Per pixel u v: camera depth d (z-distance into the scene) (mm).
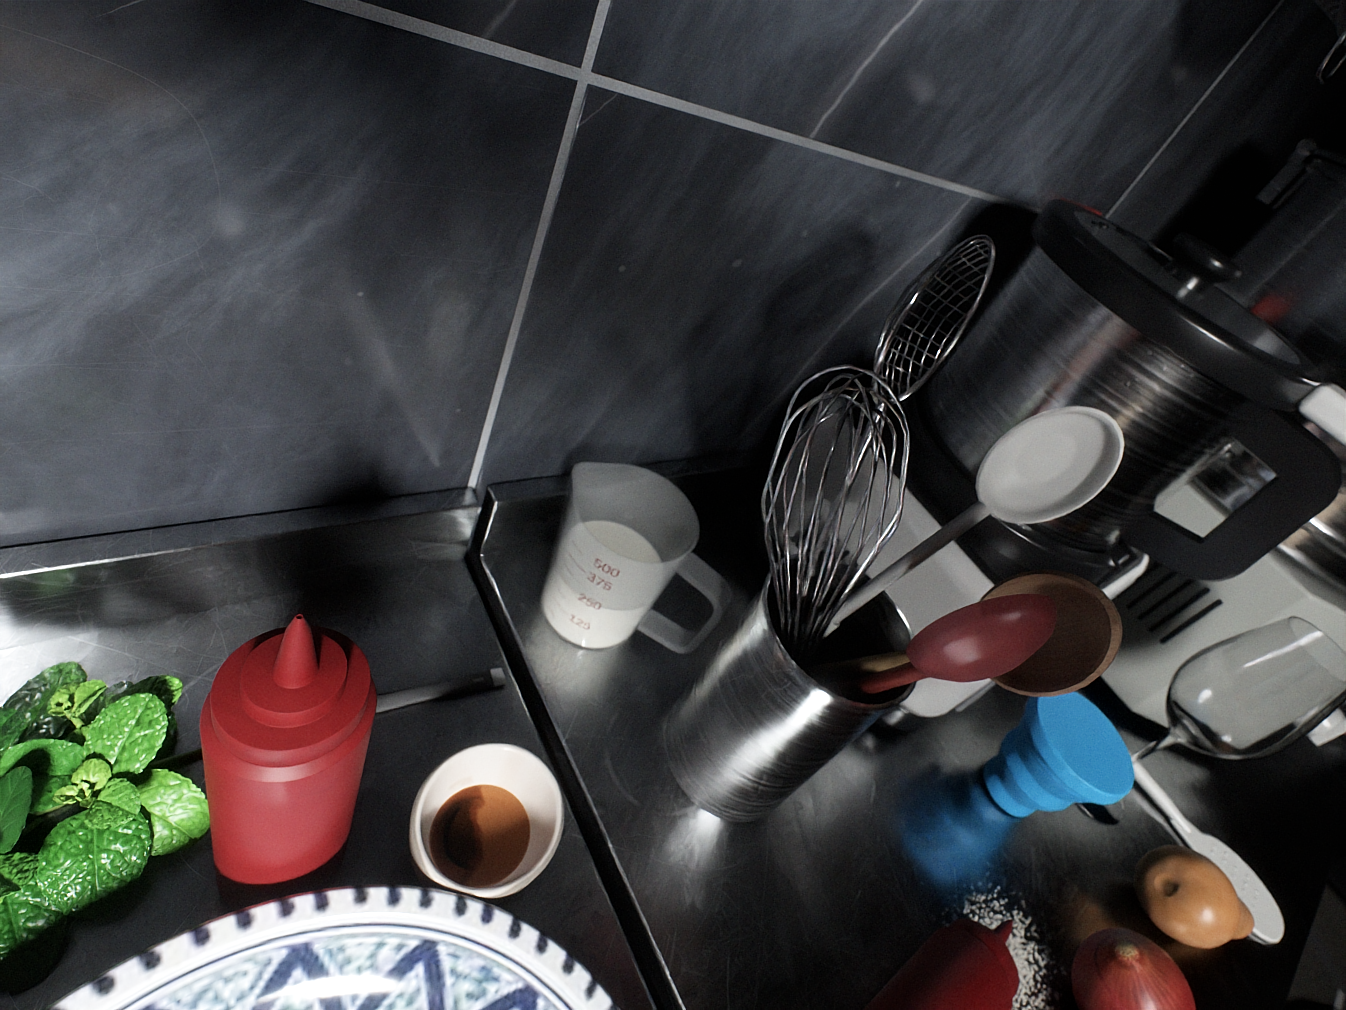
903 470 278
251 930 274
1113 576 542
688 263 437
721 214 422
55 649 361
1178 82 587
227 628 404
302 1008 289
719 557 622
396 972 305
